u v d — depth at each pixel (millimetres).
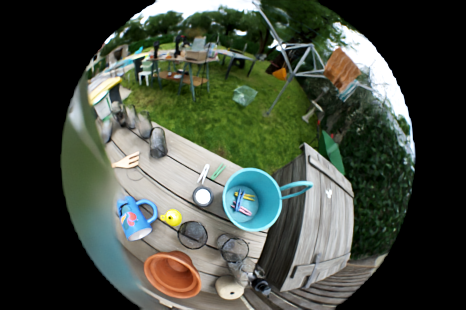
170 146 361
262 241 297
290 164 739
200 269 198
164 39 7763
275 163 1537
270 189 311
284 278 221
